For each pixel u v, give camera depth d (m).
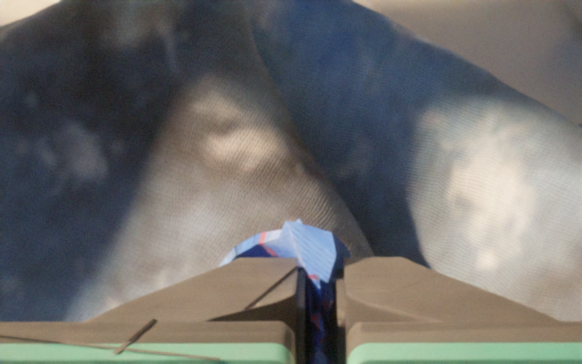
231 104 0.269
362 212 0.288
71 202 0.278
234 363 0.123
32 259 0.278
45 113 0.286
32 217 0.282
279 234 0.201
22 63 0.293
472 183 0.277
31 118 0.288
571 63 0.331
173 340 0.128
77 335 0.129
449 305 0.173
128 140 0.274
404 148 0.286
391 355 0.124
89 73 0.283
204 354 0.124
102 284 0.269
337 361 0.186
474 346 0.125
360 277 0.187
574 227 0.264
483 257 0.272
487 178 0.276
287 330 0.131
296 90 0.296
